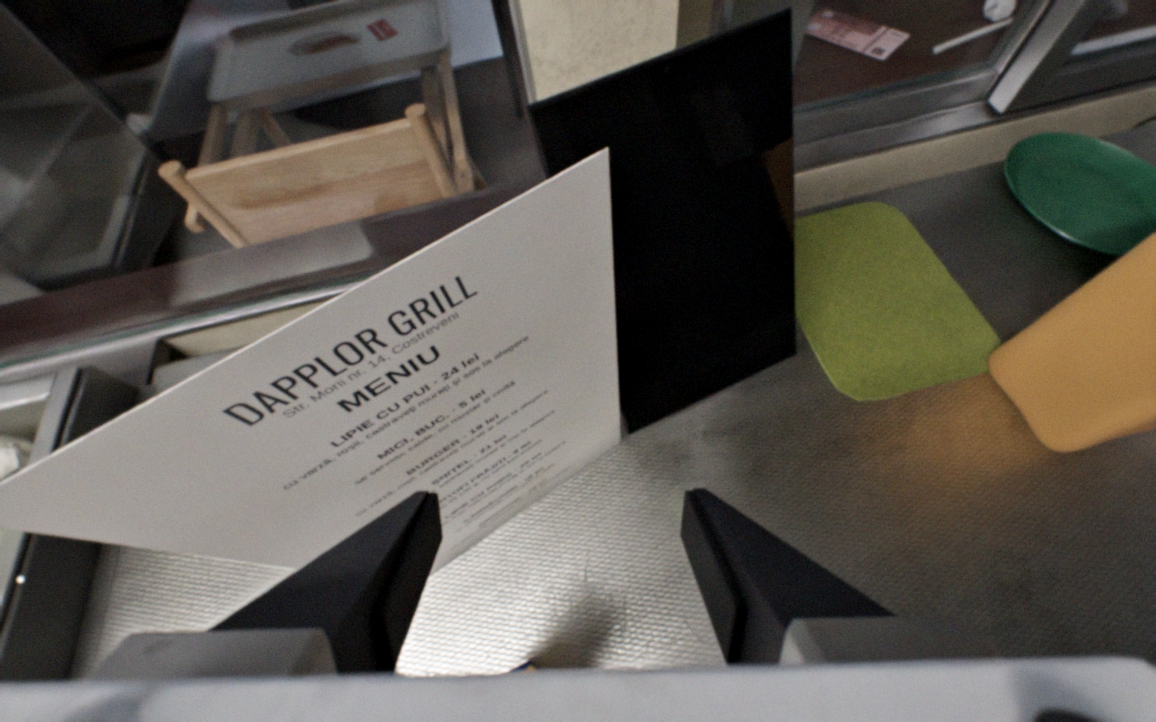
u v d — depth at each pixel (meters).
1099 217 0.479
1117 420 0.327
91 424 0.444
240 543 0.200
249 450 0.163
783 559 0.075
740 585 0.074
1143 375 0.306
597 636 0.356
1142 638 0.324
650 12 0.358
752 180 0.307
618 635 0.355
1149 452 0.378
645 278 0.317
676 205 0.298
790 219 0.332
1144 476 0.370
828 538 0.372
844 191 0.578
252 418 0.153
